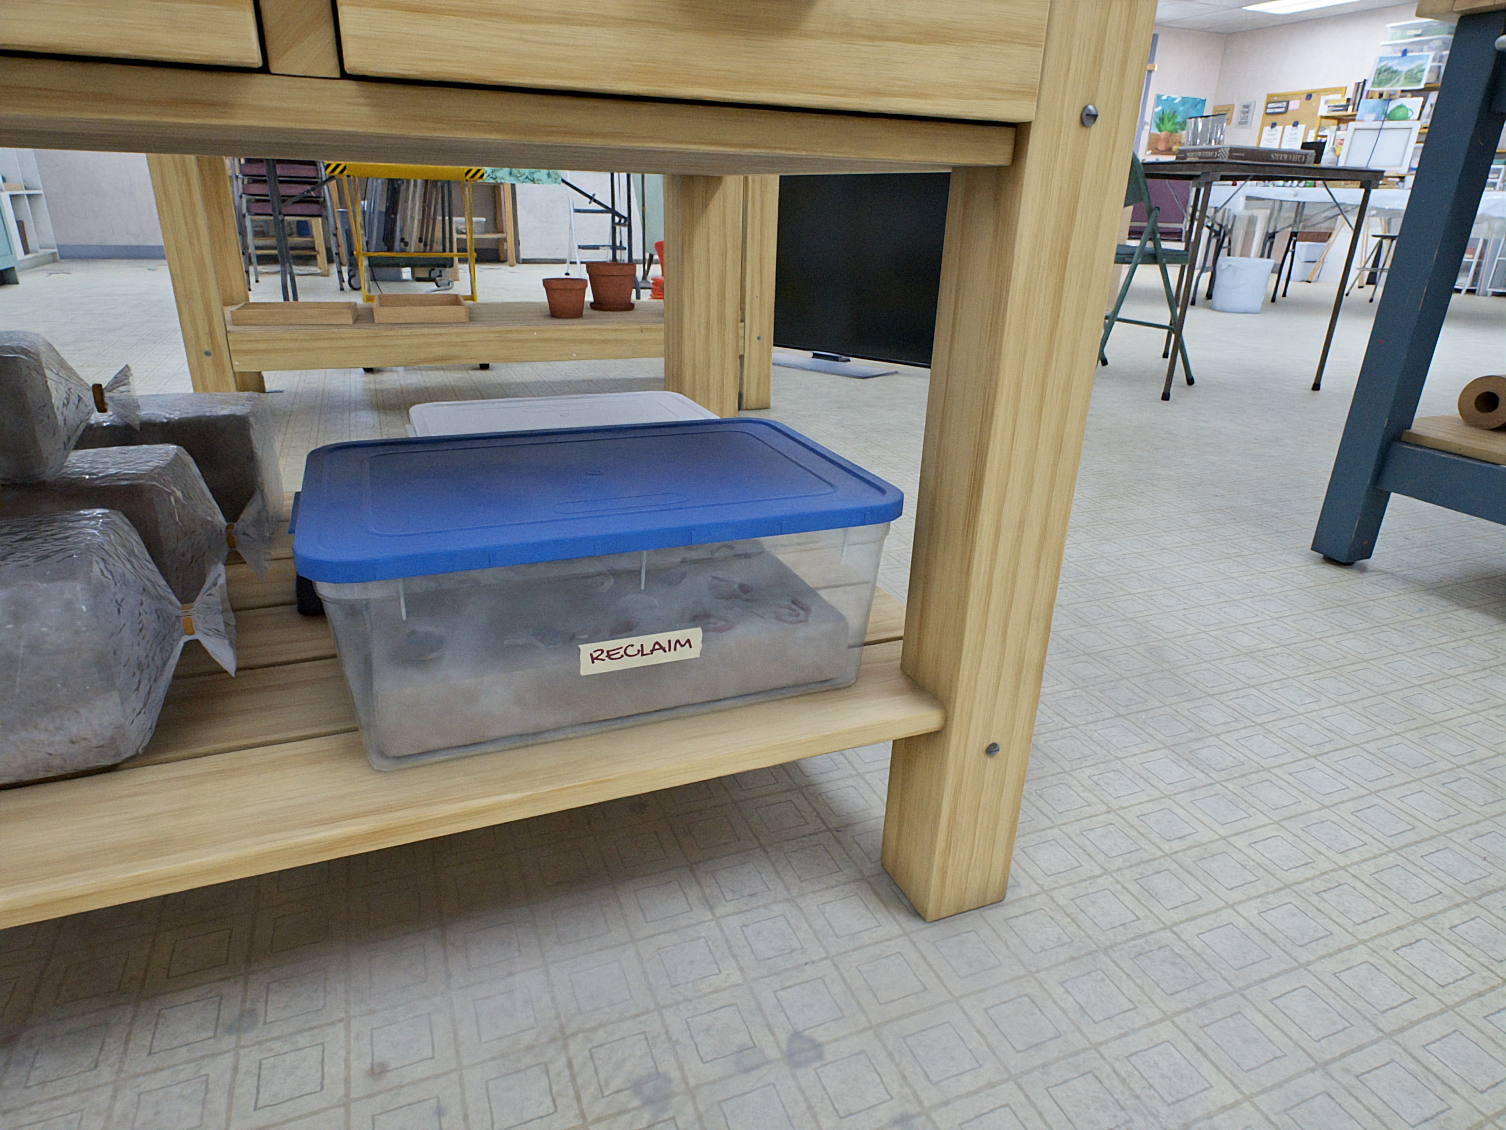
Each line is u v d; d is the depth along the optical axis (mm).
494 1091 629
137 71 394
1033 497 657
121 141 652
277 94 416
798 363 3376
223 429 924
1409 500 2012
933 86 511
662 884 822
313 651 770
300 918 771
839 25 480
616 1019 687
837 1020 692
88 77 389
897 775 802
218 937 749
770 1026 685
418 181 5222
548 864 842
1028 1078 651
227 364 2114
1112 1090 644
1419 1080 659
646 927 774
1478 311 6228
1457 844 910
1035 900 818
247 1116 607
